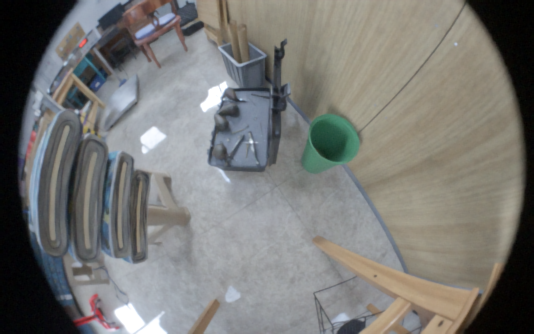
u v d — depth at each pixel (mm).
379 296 551
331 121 601
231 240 687
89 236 101
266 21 556
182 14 1153
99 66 1106
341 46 371
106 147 170
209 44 1228
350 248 674
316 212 739
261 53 760
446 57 109
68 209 72
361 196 764
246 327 511
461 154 177
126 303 426
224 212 730
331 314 539
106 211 152
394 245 635
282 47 431
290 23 461
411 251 496
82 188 107
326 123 618
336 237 696
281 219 727
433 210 327
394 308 105
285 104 371
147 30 680
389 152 457
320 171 718
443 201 275
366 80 383
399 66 250
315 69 555
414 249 470
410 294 103
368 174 636
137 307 445
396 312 94
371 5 178
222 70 1057
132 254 195
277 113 404
